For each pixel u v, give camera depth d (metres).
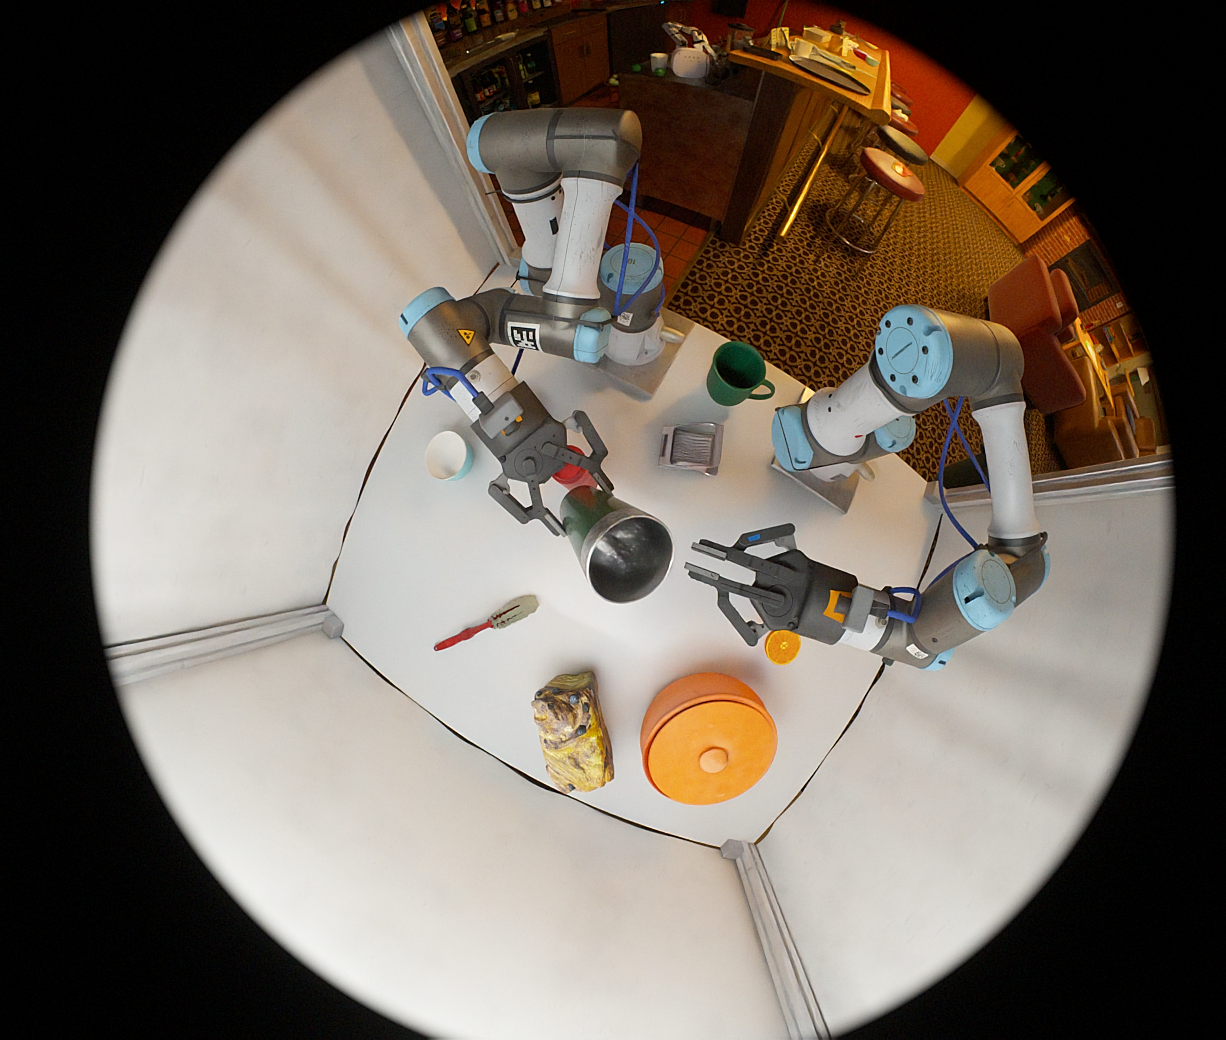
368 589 0.599
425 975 0.107
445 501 0.604
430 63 0.122
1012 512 0.189
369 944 0.106
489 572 0.599
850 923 0.228
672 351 0.596
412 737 0.499
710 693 0.477
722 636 0.592
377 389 0.527
